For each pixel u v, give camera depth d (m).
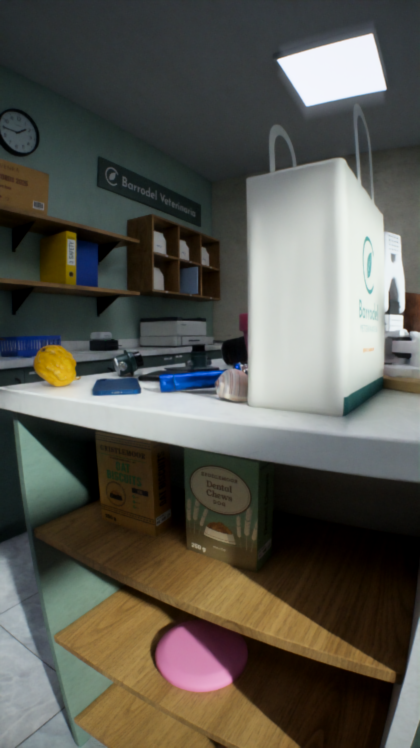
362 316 0.427
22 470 0.622
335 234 0.363
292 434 0.340
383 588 0.468
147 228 2.750
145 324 2.964
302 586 0.487
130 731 0.668
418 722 0.308
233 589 0.487
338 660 0.356
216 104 2.426
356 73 1.957
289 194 0.387
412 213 2.953
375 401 0.459
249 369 0.435
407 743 0.314
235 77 2.109
